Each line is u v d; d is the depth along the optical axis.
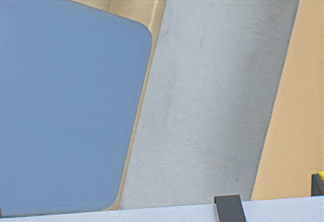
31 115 0.388
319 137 0.319
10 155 0.383
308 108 0.325
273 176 0.336
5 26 0.357
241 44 0.514
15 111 0.378
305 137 0.325
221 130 0.519
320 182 0.139
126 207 0.588
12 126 0.379
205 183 0.525
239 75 0.512
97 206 0.462
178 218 0.085
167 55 0.570
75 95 0.414
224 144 0.515
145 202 0.571
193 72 0.547
